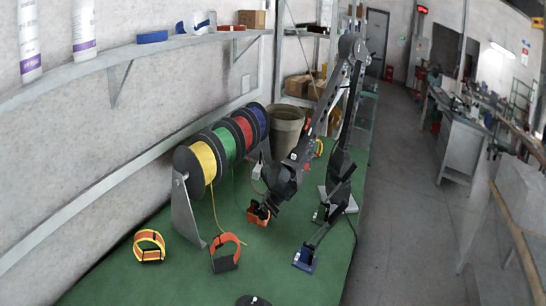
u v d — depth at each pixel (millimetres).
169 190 1013
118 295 596
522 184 803
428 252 1817
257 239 872
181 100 985
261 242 861
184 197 765
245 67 1411
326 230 912
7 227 335
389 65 7915
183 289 668
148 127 844
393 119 4778
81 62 446
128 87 723
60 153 514
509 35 4767
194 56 1001
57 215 505
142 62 756
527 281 545
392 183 2765
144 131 829
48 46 416
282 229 921
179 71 938
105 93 640
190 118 1062
